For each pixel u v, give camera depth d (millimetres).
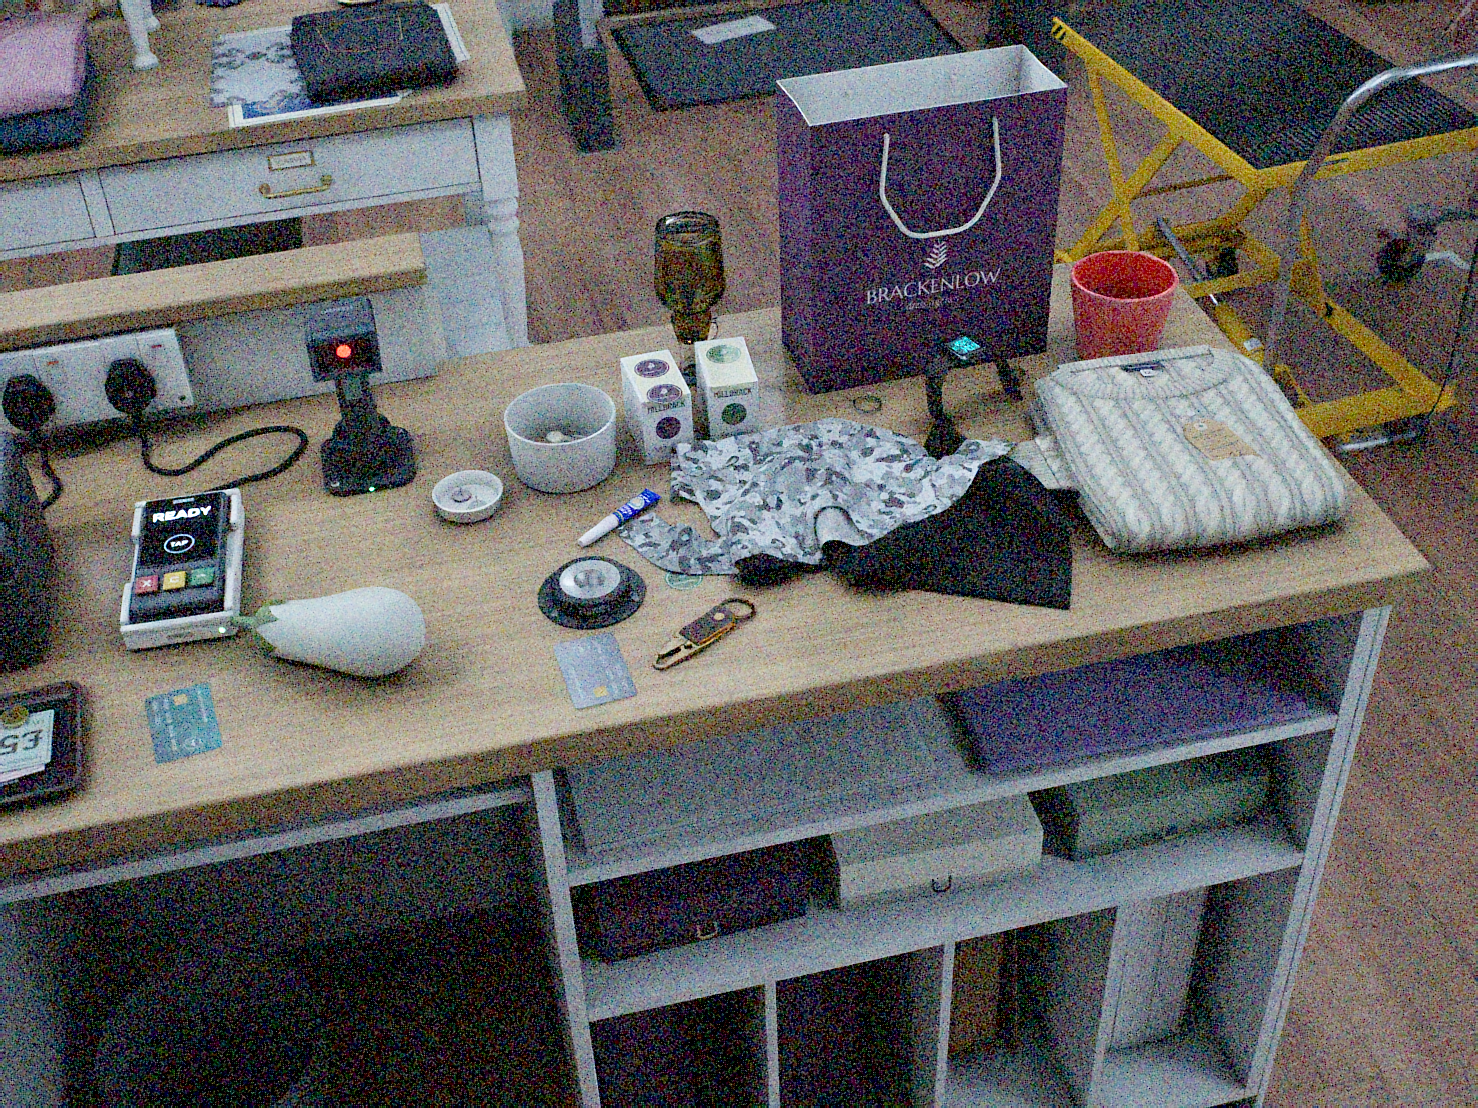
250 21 3073
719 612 1535
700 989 1728
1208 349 1766
